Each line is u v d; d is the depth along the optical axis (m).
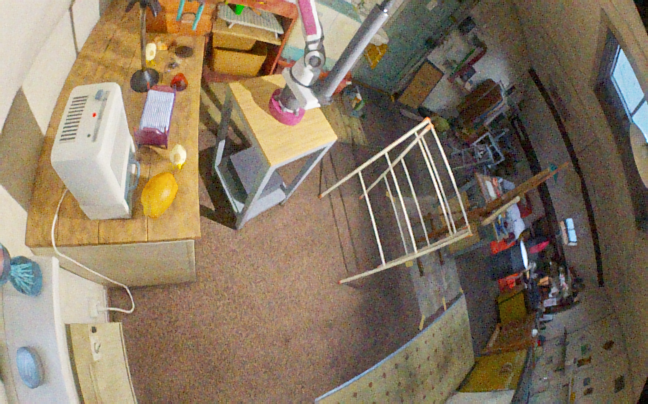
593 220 1.766
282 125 0.959
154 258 0.624
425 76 2.888
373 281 1.846
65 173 0.244
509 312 2.732
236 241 1.431
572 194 1.914
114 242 0.433
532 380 1.396
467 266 2.780
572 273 2.675
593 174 1.380
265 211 1.604
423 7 1.910
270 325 1.342
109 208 0.396
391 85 3.089
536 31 1.423
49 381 0.155
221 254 1.355
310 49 0.720
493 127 4.463
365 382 1.479
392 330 1.766
